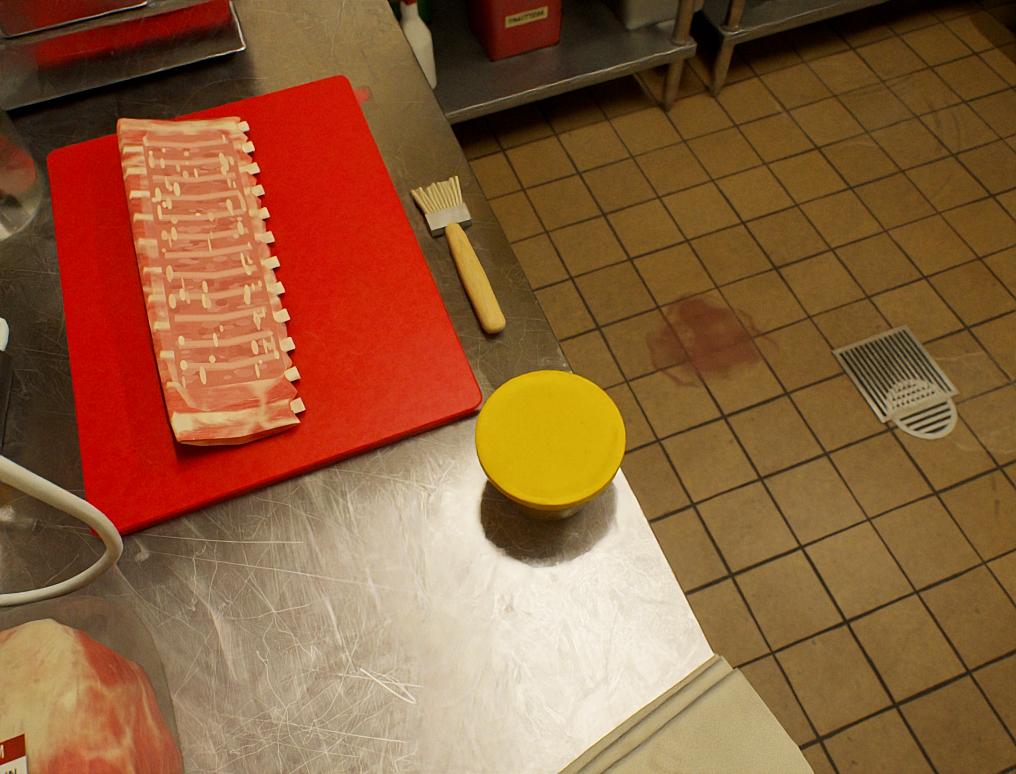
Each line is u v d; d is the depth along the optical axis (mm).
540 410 652
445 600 652
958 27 2393
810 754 1401
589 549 671
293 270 817
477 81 1997
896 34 2385
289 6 1062
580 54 2039
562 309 1904
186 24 936
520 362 768
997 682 1453
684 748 566
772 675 1469
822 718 1430
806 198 2062
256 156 902
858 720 1427
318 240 836
